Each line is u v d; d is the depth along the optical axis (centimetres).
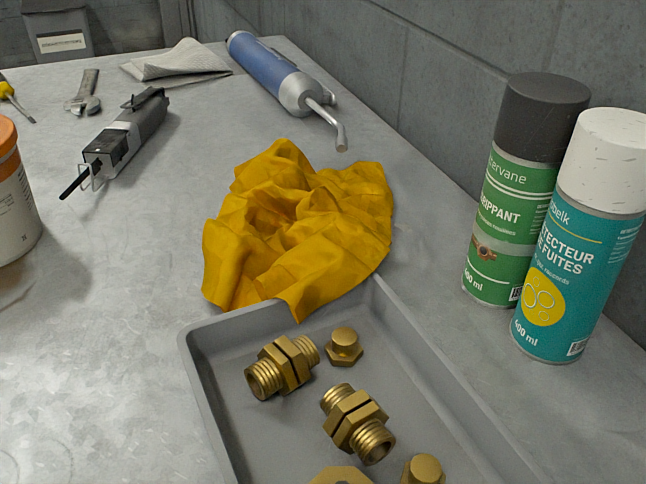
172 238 56.4
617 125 33.8
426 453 36.9
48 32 263.8
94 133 75.6
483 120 59.1
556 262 38.5
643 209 34.4
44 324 46.3
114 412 39.4
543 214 42.5
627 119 34.6
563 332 41.2
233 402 40.0
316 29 97.5
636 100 40.9
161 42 325.7
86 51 276.5
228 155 70.9
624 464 36.5
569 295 39.1
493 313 48.3
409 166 69.3
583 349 43.7
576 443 37.9
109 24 308.1
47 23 261.2
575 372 43.0
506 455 34.0
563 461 36.7
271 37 112.0
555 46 47.1
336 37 90.2
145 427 38.5
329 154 71.5
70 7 260.3
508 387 41.8
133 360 43.3
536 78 40.1
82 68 96.6
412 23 67.7
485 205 44.5
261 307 42.9
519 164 40.1
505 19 52.1
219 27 172.3
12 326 46.0
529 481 32.4
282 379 38.8
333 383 41.5
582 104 37.1
